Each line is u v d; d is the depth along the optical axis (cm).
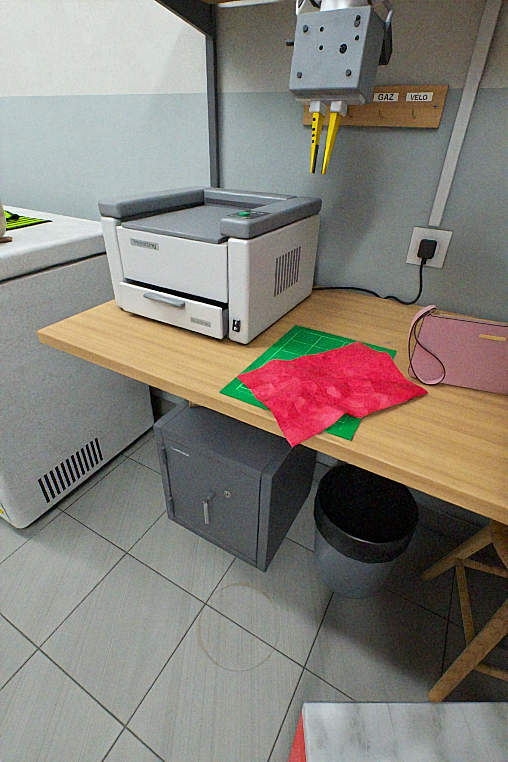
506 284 84.7
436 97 74.4
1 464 105.3
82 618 102.2
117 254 80.1
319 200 85.4
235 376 65.6
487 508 45.1
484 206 80.1
